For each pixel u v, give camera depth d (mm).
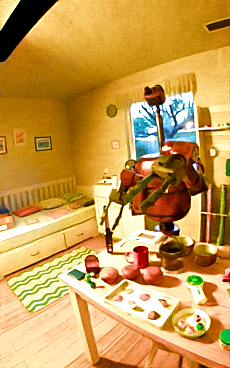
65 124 3770
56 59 1916
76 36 1510
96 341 1222
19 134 3100
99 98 3148
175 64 2170
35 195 3341
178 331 518
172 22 1351
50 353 1112
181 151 628
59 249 2654
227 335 443
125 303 711
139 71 2532
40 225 2464
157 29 1471
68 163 3880
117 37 1596
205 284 752
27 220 2639
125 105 2737
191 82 2036
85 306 957
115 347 1157
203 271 845
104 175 3411
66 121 3782
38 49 1631
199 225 2187
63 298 1735
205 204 2283
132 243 1239
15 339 1217
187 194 1333
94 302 756
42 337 1259
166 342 519
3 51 1411
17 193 3096
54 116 3576
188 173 788
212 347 451
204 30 1441
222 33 1457
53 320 1446
